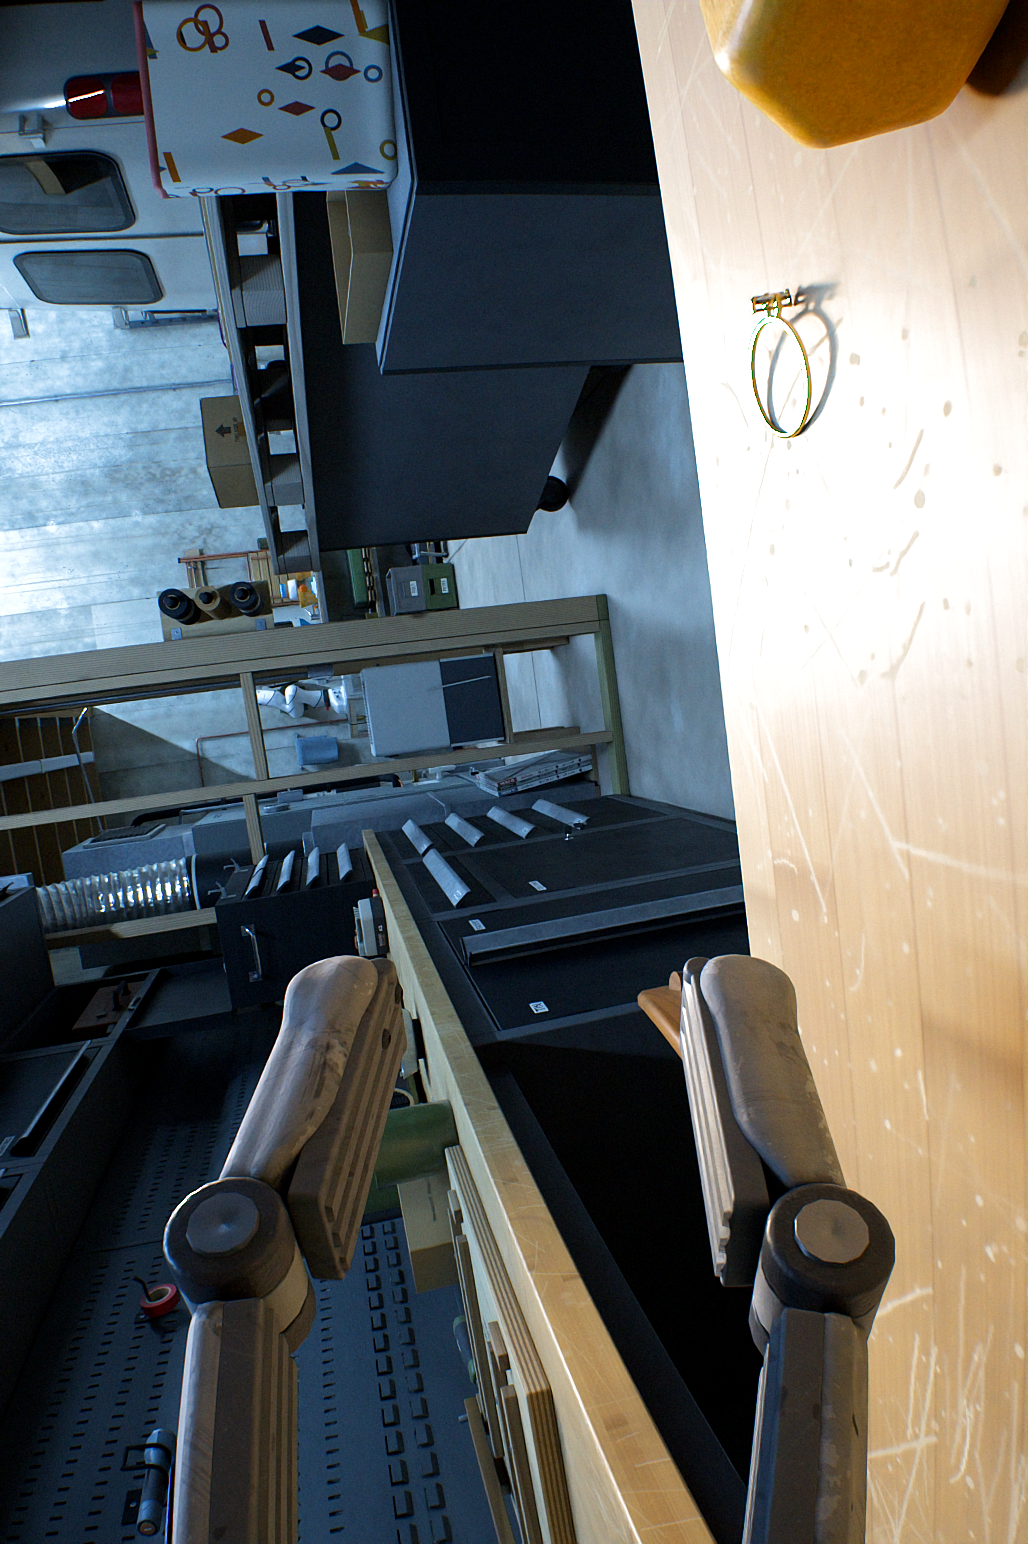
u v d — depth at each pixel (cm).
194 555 663.8
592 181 102.4
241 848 347.4
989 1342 12.2
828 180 12.1
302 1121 9.4
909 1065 13.5
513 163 100.1
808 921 16.0
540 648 395.6
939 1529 13.8
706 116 14.9
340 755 699.4
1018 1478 11.7
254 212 200.5
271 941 229.0
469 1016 116.1
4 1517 98.0
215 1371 7.2
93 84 287.3
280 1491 6.9
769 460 15.0
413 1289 142.0
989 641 10.7
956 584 11.1
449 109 98.3
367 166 105.0
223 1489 6.4
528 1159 84.4
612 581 310.3
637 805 286.1
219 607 281.9
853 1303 7.7
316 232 183.6
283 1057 10.3
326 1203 8.9
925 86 8.7
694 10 14.6
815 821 15.3
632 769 318.5
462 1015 116.8
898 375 11.5
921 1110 13.4
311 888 232.1
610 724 322.9
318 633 295.9
